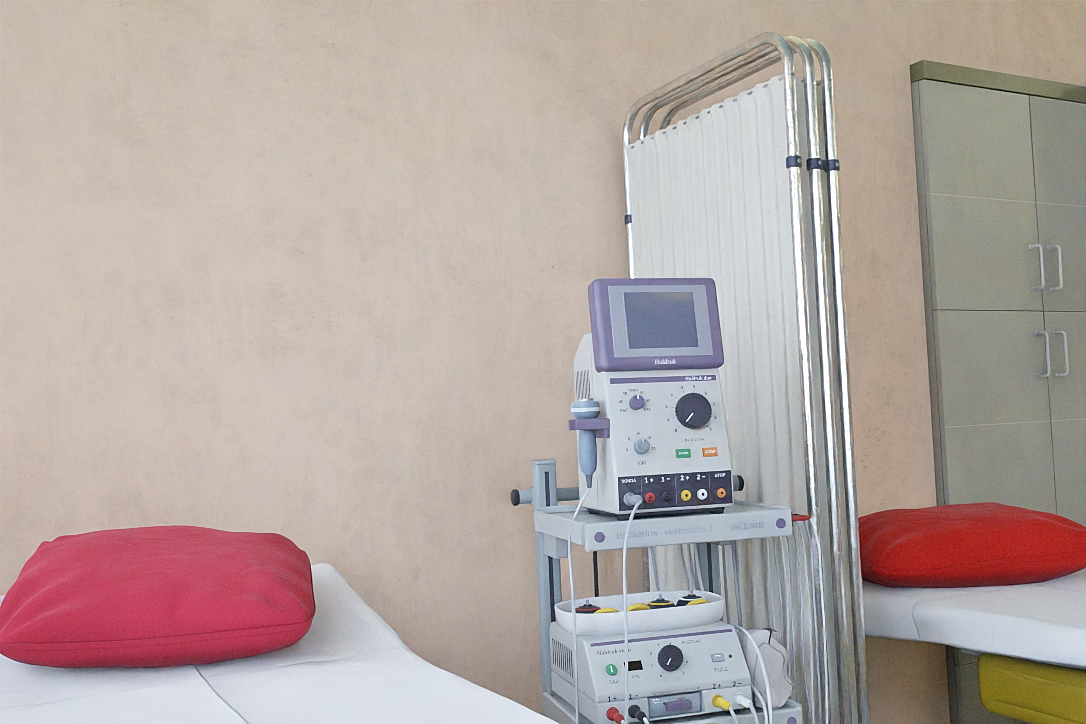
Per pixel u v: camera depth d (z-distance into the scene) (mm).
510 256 2466
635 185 2519
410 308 2343
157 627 1543
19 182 1997
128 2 2108
